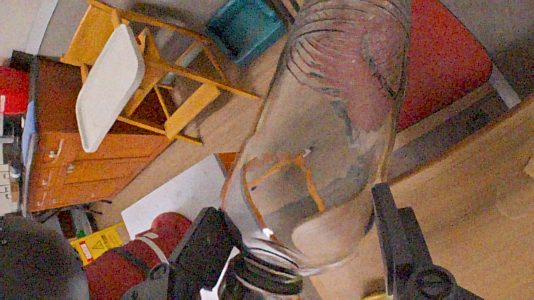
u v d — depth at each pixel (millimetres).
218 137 1280
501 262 144
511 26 346
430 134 735
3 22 512
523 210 137
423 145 754
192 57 1360
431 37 375
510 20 336
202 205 401
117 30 586
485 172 164
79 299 121
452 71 363
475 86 348
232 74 1221
